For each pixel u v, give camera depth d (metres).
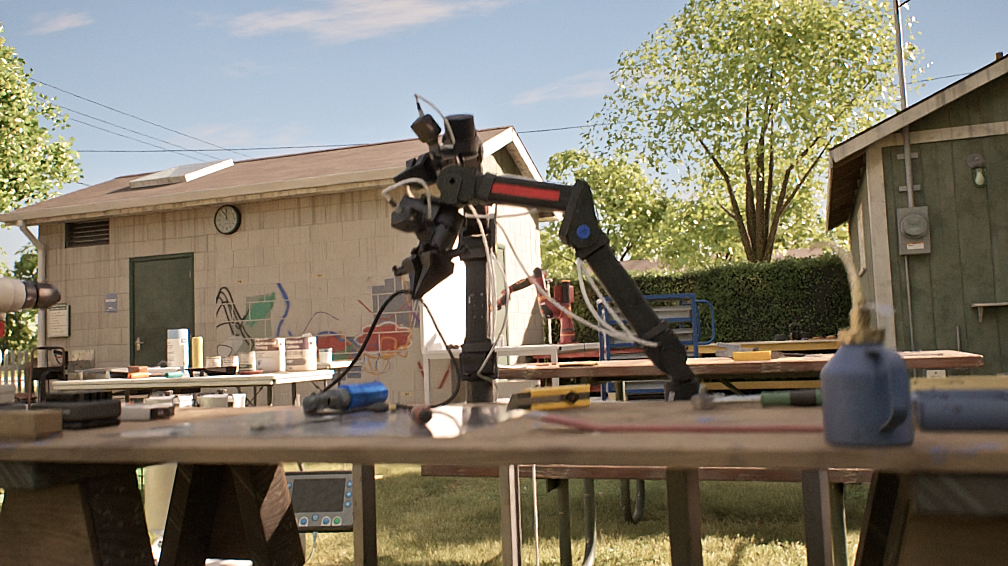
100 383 4.818
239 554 1.587
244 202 9.697
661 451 0.821
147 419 1.427
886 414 0.767
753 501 4.201
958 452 0.736
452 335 8.615
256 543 1.471
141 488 4.854
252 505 1.478
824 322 10.640
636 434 0.951
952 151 6.235
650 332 1.492
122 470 1.229
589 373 3.217
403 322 8.982
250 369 5.043
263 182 9.350
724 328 11.031
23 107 12.511
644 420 1.105
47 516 1.175
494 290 1.867
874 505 1.148
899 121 6.177
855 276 0.819
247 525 1.479
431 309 8.183
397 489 4.931
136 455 1.033
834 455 0.769
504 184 1.545
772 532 3.510
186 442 1.060
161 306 10.082
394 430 1.093
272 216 9.613
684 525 1.234
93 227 10.597
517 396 1.268
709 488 4.546
